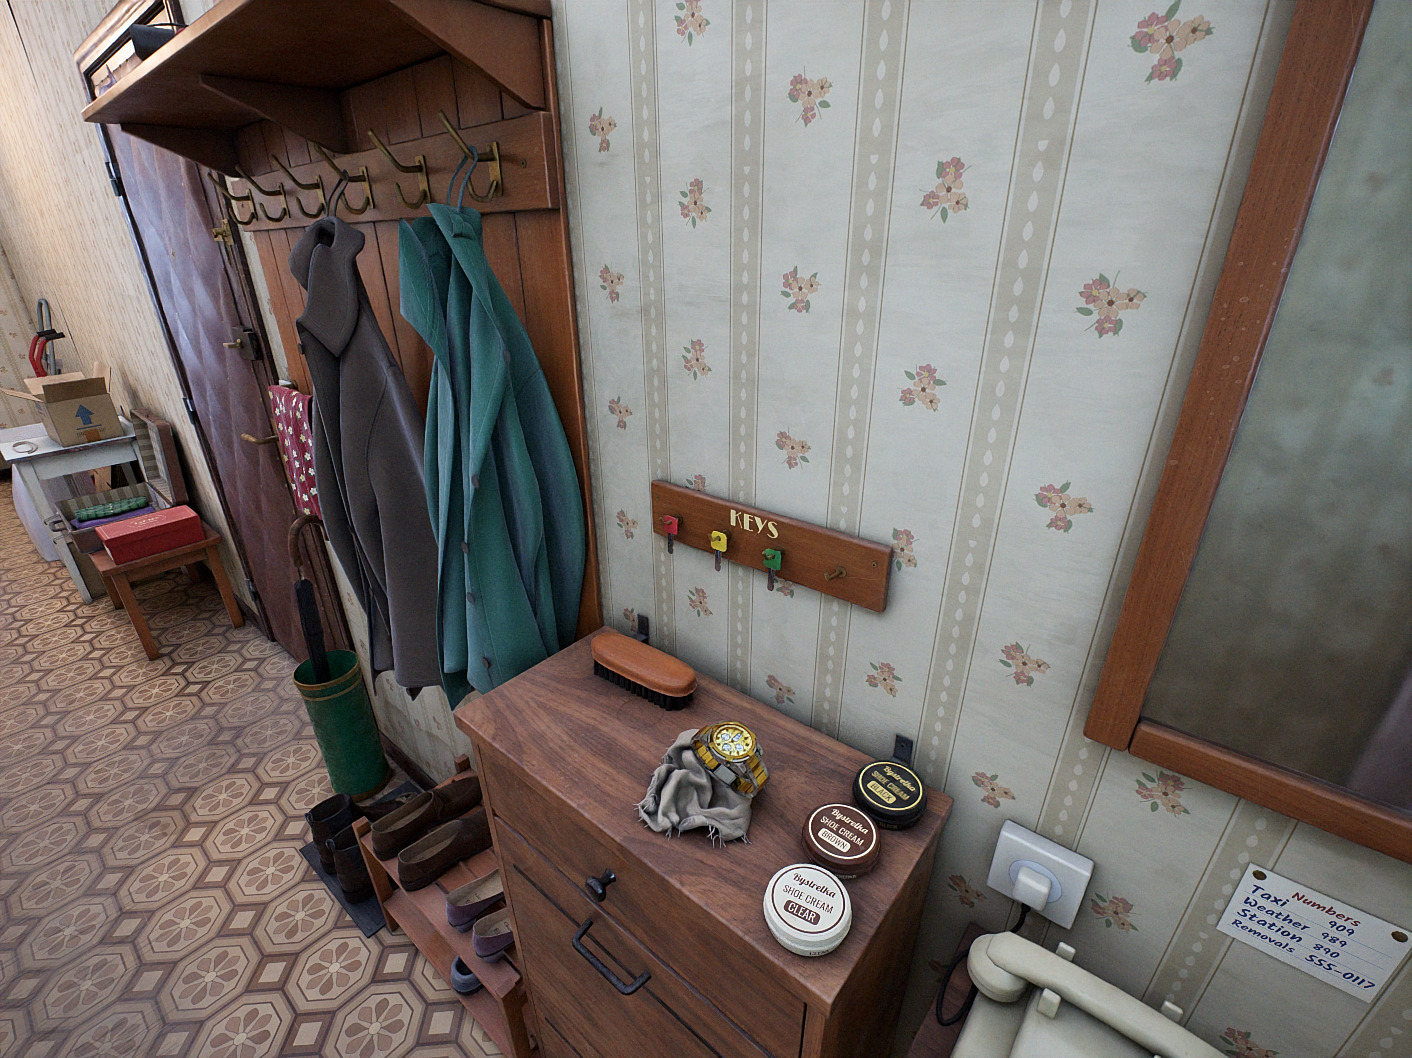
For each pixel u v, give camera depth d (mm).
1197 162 408
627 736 772
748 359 685
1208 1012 591
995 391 536
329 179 1072
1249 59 377
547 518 977
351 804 1687
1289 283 389
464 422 828
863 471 641
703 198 654
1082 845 620
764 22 555
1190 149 408
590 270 791
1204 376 424
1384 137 344
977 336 530
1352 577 415
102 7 1605
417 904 1266
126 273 2325
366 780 1910
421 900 1274
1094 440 500
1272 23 366
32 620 2876
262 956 1494
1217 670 484
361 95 963
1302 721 459
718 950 605
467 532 841
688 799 672
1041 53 440
